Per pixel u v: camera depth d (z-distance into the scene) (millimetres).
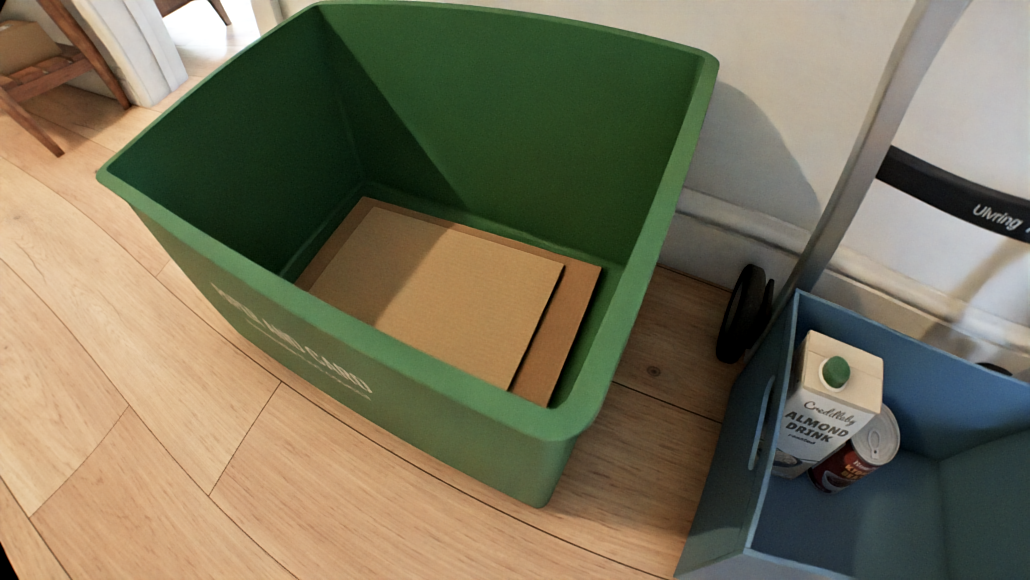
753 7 384
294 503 486
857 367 350
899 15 308
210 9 1793
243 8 1670
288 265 700
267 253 655
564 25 466
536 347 592
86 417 532
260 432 540
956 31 292
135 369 588
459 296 633
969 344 478
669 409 553
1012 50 282
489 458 357
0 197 921
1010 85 297
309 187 700
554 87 527
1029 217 253
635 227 616
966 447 410
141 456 501
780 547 426
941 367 355
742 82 452
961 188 267
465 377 225
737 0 388
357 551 456
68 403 546
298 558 444
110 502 458
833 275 543
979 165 351
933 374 367
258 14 658
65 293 692
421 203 772
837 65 377
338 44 616
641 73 467
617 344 234
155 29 1063
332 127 705
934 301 477
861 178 315
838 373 336
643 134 517
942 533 401
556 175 617
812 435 388
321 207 738
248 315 421
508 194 681
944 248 433
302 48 590
